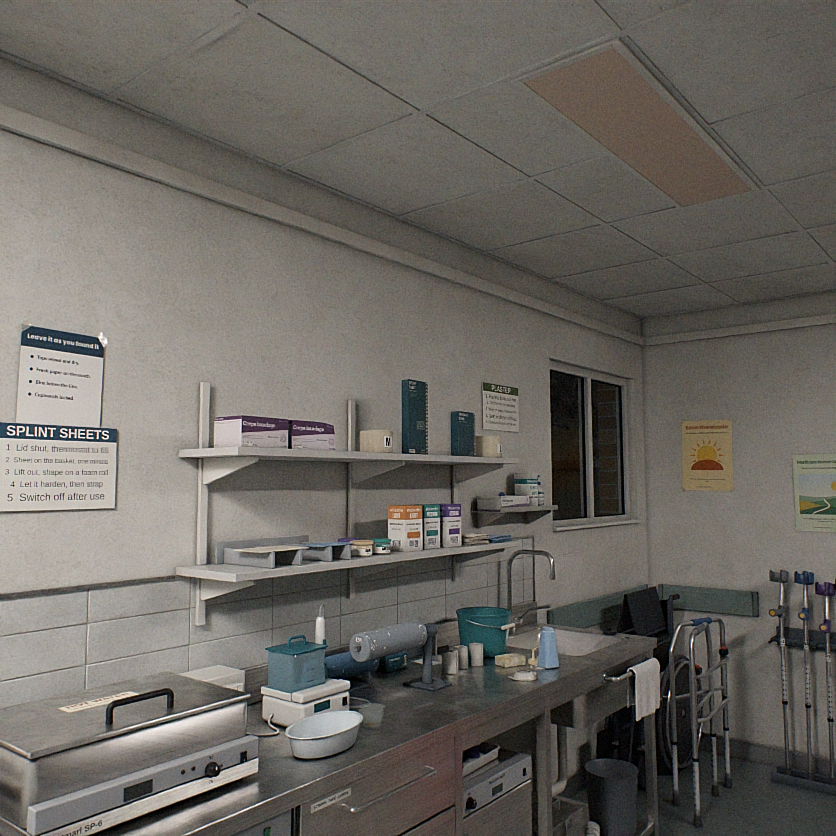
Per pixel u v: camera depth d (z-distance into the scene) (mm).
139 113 2129
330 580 2599
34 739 1438
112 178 2054
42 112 1915
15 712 1609
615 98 2045
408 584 2917
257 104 2096
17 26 1734
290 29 1751
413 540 2589
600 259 3567
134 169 2078
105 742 1474
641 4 1664
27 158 1879
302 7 1670
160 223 2161
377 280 2877
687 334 4624
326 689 2094
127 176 2089
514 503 3277
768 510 4295
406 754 1944
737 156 2434
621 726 4098
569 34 1775
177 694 1741
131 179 2098
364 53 1850
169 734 1581
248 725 2086
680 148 2354
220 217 2325
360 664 2490
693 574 4535
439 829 2053
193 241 2244
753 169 2546
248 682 2282
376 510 2798
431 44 1813
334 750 1849
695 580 4526
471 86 2006
